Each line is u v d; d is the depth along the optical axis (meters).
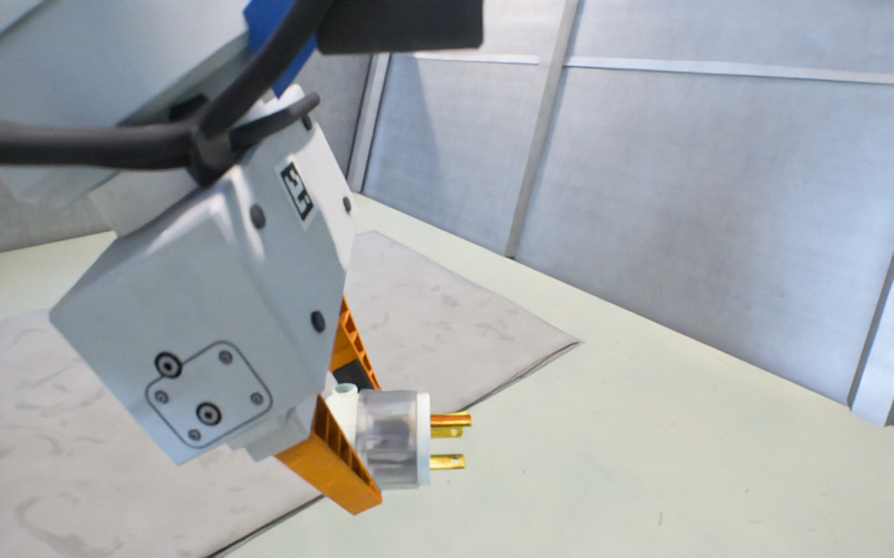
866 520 0.331
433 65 0.955
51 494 0.325
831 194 0.471
